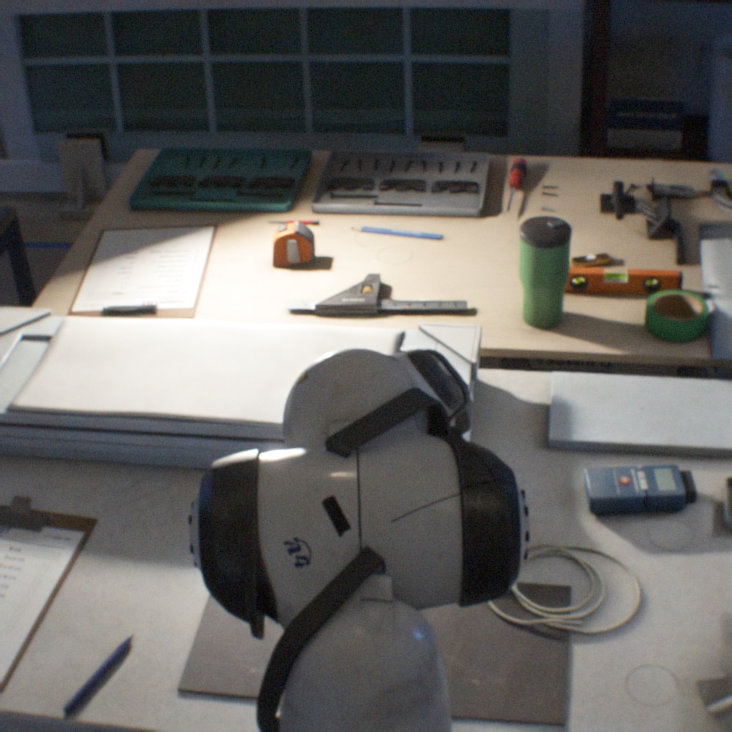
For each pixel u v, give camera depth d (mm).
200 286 2151
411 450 784
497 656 1462
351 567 731
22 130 4243
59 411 1773
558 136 3928
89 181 4024
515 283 2102
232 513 750
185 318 2075
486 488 757
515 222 2272
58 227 3989
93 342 1915
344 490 751
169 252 2253
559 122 3903
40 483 1779
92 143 3936
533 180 2403
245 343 1886
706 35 3743
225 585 751
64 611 1568
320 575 742
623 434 1759
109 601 1579
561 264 1909
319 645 704
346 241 2252
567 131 3914
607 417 1792
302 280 2152
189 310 2091
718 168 2407
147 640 1521
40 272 3760
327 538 742
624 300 2041
